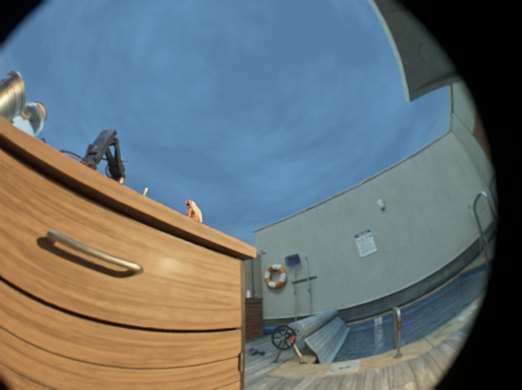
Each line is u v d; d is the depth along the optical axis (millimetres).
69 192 183
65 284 139
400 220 2193
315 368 807
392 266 2057
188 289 273
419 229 1755
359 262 2679
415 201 1956
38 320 87
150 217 272
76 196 191
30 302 89
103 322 469
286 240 4329
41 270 119
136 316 191
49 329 94
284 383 683
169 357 189
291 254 4046
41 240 132
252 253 428
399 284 1786
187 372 191
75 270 157
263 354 1519
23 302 80
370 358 570
